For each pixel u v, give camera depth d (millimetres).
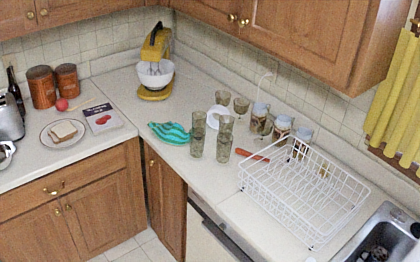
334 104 1412
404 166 1137
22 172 1281
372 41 895
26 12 1227
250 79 1783
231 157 1450
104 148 1485
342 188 1333
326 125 1487
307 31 1027
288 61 1160
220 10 1319
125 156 1652
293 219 1196
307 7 991
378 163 1317
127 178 1710
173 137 1493
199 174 1356
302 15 1018
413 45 965
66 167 1421
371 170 1347
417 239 1117
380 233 1232
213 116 1685
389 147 1165
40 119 1578
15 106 1366
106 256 2005
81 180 1510
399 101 1144
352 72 959
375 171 1331
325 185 1343
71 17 1377
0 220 1295
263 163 1431
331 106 1428
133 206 1887
